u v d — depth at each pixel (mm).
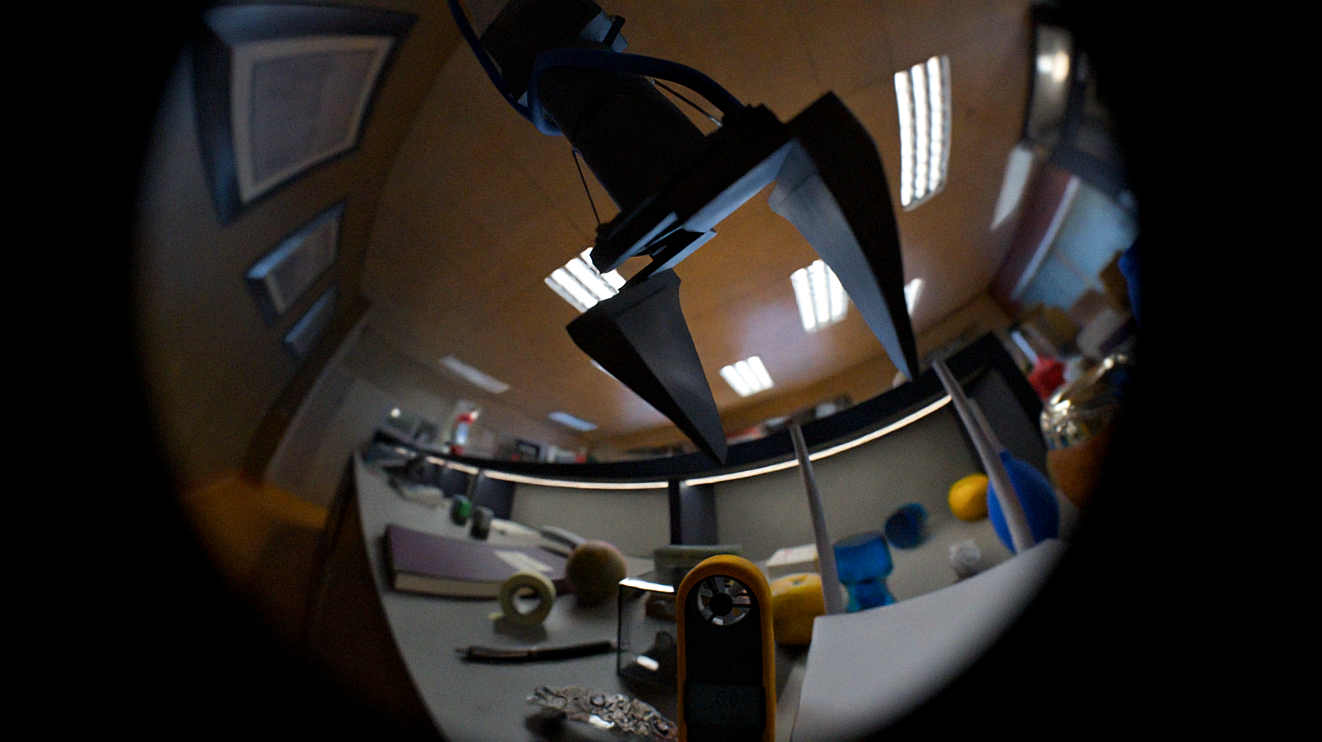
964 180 1104
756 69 977
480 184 1437
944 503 155
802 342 2655
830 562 90
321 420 1469
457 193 1468
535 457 4350
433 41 693
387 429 2116
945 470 184
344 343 1925
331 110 473
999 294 1748
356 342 2533
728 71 1004
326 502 1074
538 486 703
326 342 1671
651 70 85
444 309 2331
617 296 98
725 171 62
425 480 974
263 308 593
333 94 432
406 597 83
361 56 422
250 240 389
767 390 3606
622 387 3385
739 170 59
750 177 63
